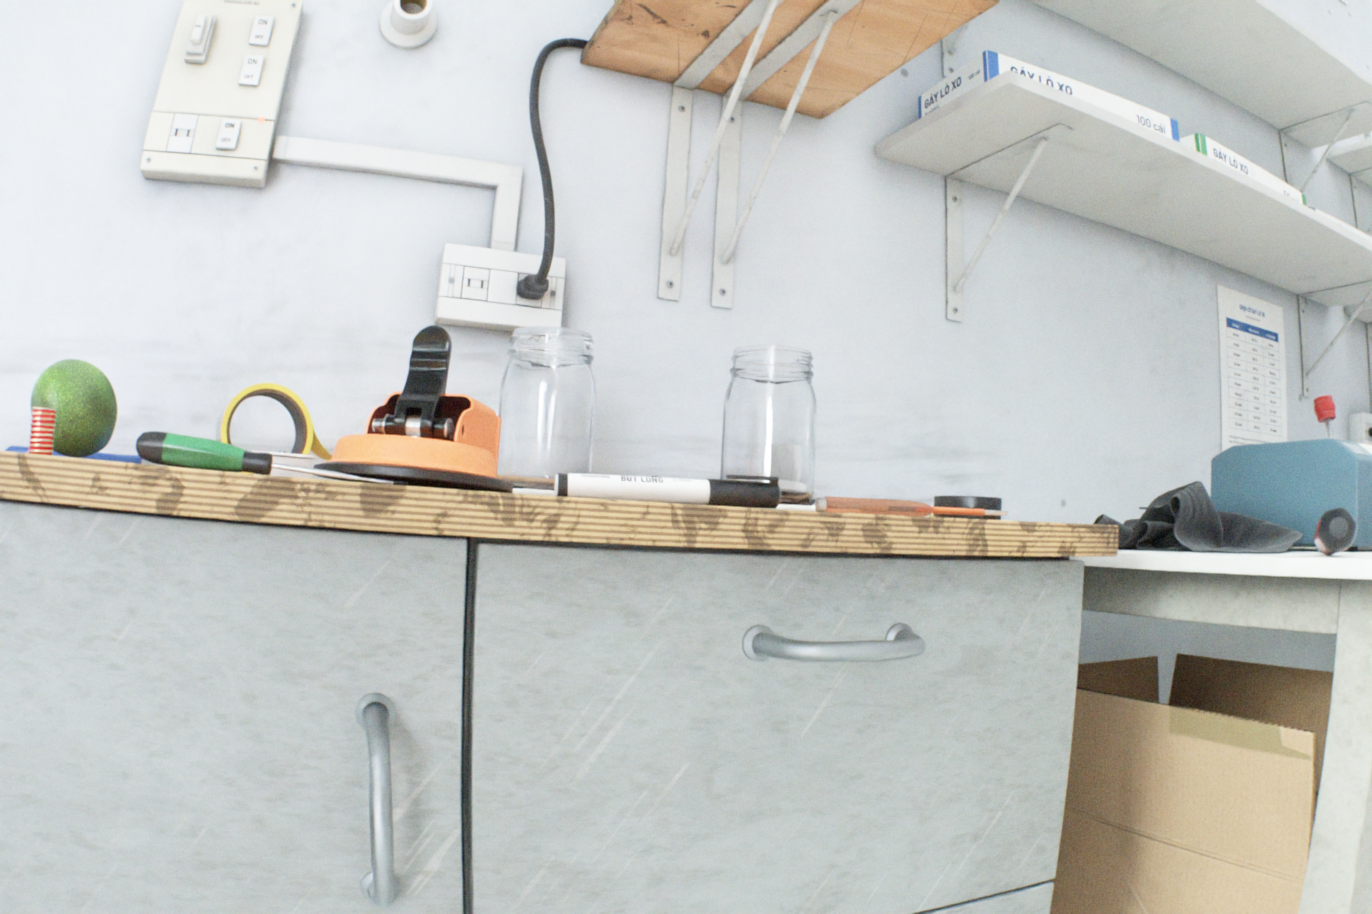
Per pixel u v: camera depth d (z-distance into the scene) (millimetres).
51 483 352
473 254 849
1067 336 1195
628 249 951
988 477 1124
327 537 427
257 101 772
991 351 1138
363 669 430
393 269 852
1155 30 1241
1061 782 609
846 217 1062
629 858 480
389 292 849
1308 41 1164
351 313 833
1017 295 1162
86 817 361
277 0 780
